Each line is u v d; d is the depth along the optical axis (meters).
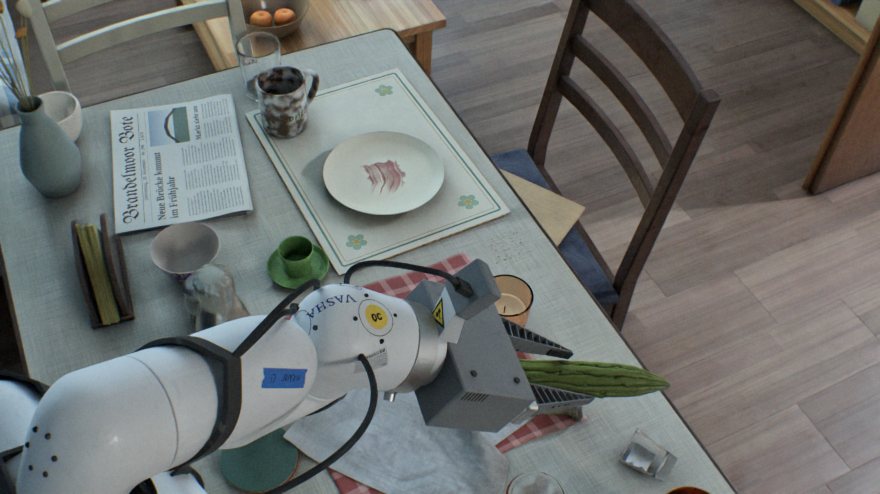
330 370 0.692
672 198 1.530
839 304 2.265
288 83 1.525
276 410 0.624
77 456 0.518
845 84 2.857
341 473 1.127
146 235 1.378
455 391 0.735
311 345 0.650
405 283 1.331
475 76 2.819
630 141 2.643
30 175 1.367
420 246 1.376
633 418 1.192
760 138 2.671
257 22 2.202
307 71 1.508
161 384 0.560
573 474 1.137
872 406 2.067
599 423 1.186
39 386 0.631
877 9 2.850
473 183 1.466
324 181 1.431
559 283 1.340
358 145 1.499
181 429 0.560
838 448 1.993
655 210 1.545
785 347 2.173
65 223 1.389
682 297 2.266
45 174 1.363
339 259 1.353
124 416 0.531
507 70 2.843
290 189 1.445
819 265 2.349
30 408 0.616
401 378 0.726
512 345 0.812
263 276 1.332
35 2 1.713
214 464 1.131
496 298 0.718
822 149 2.406
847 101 2.281
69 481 0.522
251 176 1.468
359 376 0.705
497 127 2.665
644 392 0.881
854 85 2.241
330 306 0.693
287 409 0.635
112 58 2.831
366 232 1.390
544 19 3.031
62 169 1.371
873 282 2.316
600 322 1.295
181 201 1.417
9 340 2.119
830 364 2.143
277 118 1.486
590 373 0.880
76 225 1.220
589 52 1.691
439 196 1.445
